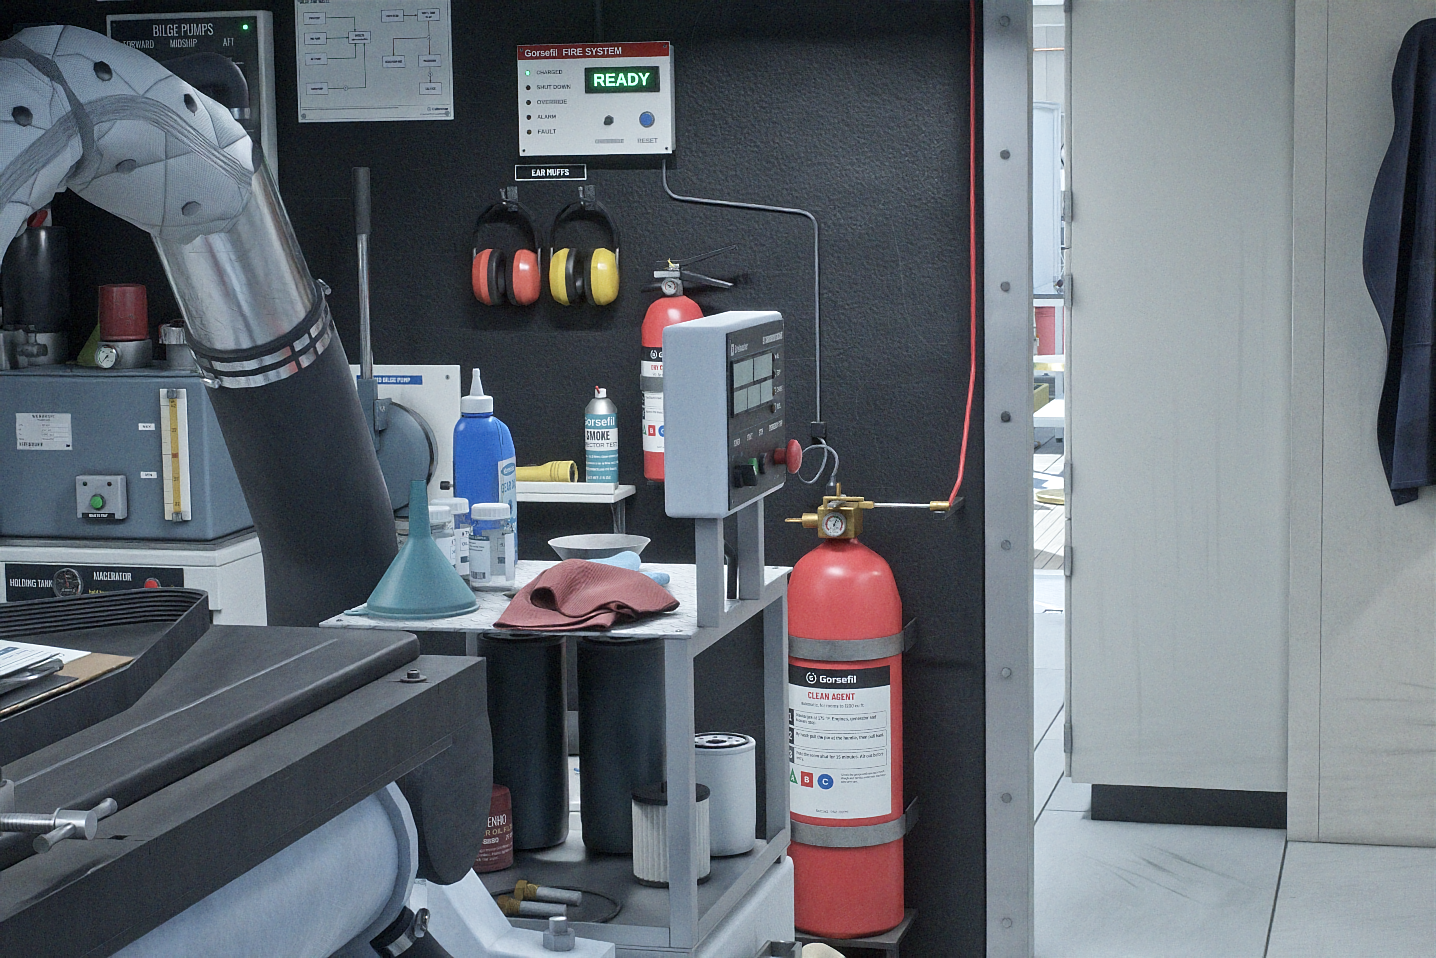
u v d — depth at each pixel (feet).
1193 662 17.448
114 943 4.631
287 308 9.479
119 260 15.300
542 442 14.791
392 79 14.742
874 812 13.920
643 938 9.306
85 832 4.423
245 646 6.275
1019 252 14.048
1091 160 17.228
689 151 14.387
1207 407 17.230
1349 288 16.631
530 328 14.730
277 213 9.350
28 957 4.298
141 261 15.265
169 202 8.967
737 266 14.395
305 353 9.583
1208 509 17.306
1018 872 14.448
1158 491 17.373
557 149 14.398
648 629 9.227
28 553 14.380
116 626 6.576
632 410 14.629
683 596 9.911
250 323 9.427
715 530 9.192
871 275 14.212
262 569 14.673
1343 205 16.580
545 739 10.568
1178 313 17.205
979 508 14.266
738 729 14.697
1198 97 17.012
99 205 8.957
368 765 5.688
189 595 6.600
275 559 10.112
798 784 13.987
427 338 14.882
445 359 14.871
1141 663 17.535
